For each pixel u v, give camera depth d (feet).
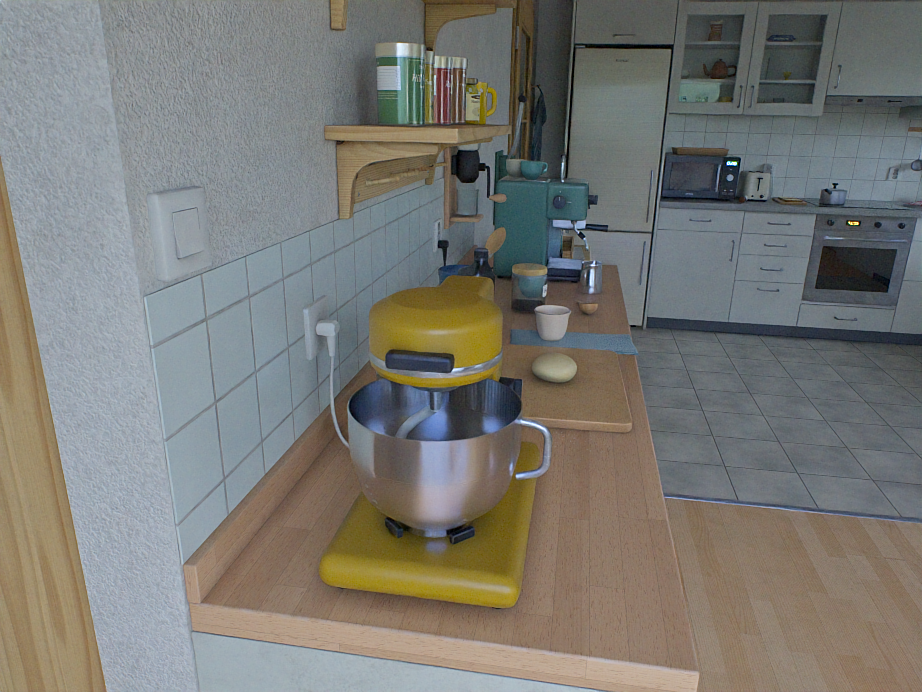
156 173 2.104
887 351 14.658
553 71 16.136
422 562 2.434
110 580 2.465
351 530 2.612
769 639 6.399
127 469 2.290
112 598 2.492
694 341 15.045
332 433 3.696
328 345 3.463
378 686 2.424
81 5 1.816
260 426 2.919
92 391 2.211
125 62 1.927
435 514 2.368
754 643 6.345
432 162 5.594
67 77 1.886
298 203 3.175
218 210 2.479
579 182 7.092
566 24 15.768
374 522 2.667
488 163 9.355
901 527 8.232
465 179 6.474
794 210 14.346
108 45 1.855
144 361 2.142
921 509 8.629
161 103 2.103
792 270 14.802
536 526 2.949
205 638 2.488
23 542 2.543
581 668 2.251
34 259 2.089
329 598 2.483
